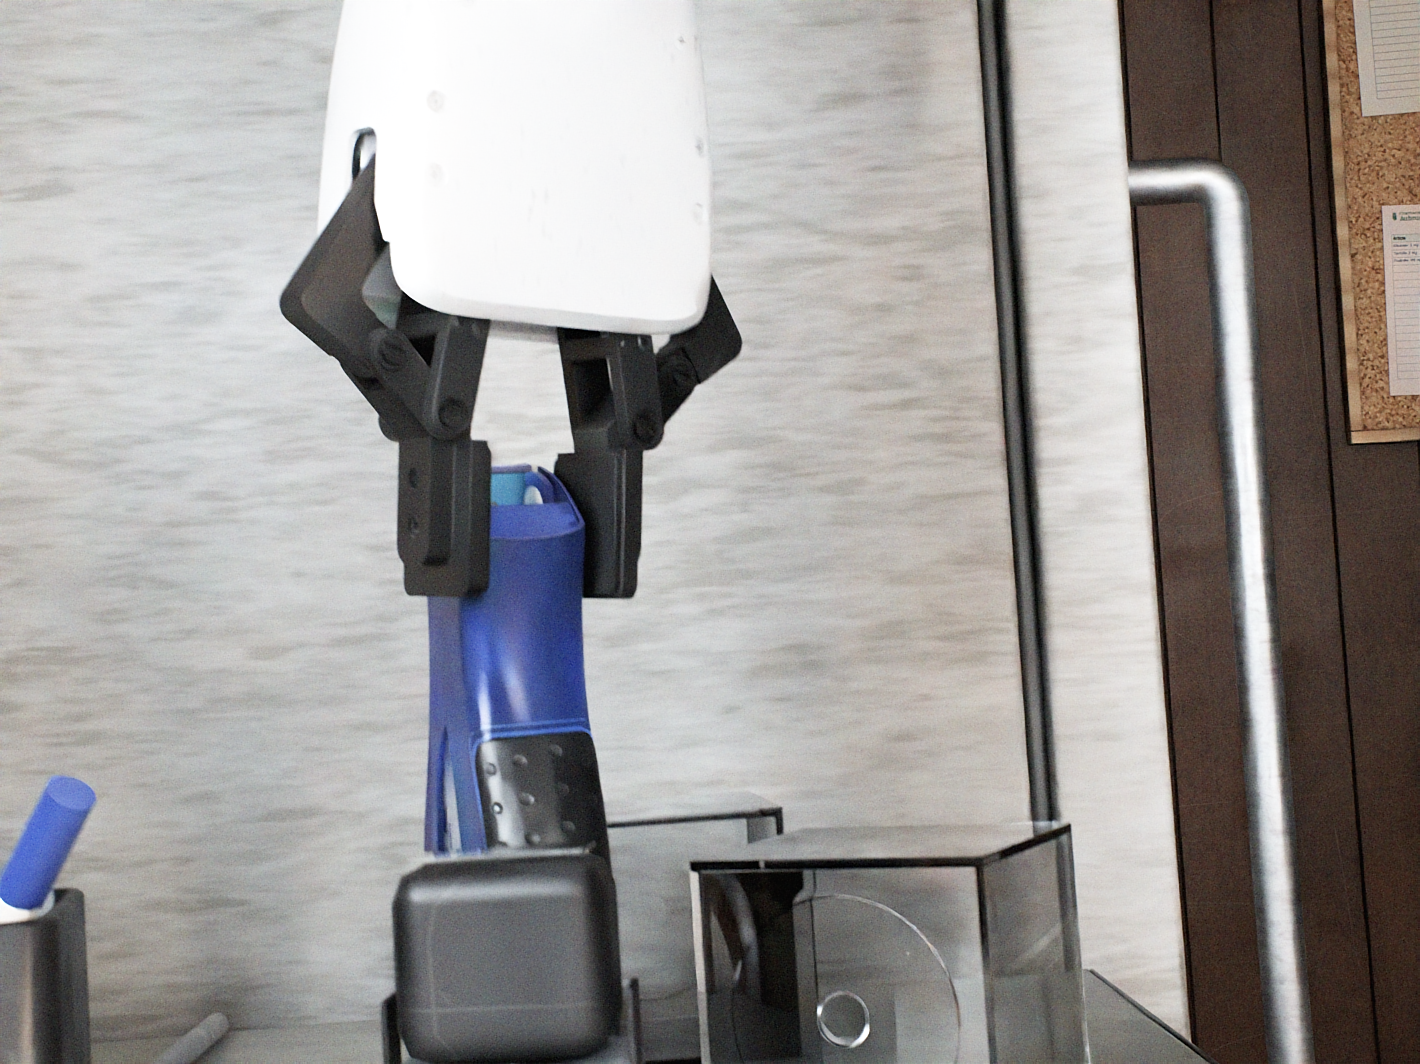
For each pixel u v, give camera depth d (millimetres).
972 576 896
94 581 884
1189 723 2566
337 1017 881
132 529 885
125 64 892
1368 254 2581
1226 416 928
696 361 642
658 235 614
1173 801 2562
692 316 625
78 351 887
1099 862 894
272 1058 776
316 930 882
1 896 463
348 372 588
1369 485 2583
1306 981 921
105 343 888
